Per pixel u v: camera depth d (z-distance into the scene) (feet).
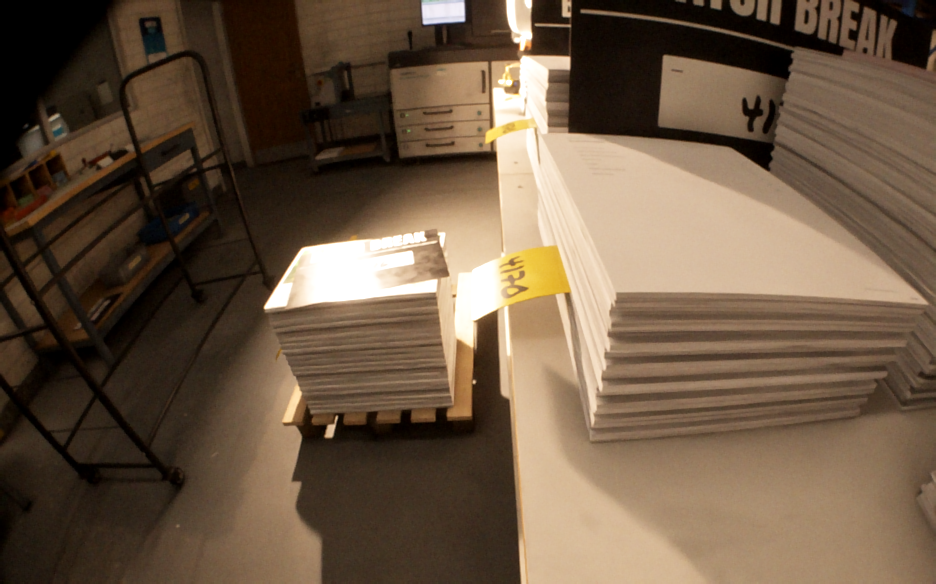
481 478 4.145
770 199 0.923
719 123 1.300
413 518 3.827
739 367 0.731
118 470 3.983
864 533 0.653
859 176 0.908
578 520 0.713
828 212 1.083
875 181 0.851
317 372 3.720
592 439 0.819
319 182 10.760
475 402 4.839
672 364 0.698
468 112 10.199
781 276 0.642
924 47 0.975
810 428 0.842
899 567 0.593
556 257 1.065
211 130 12.033
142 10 5.694
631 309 0.628
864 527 0.662
